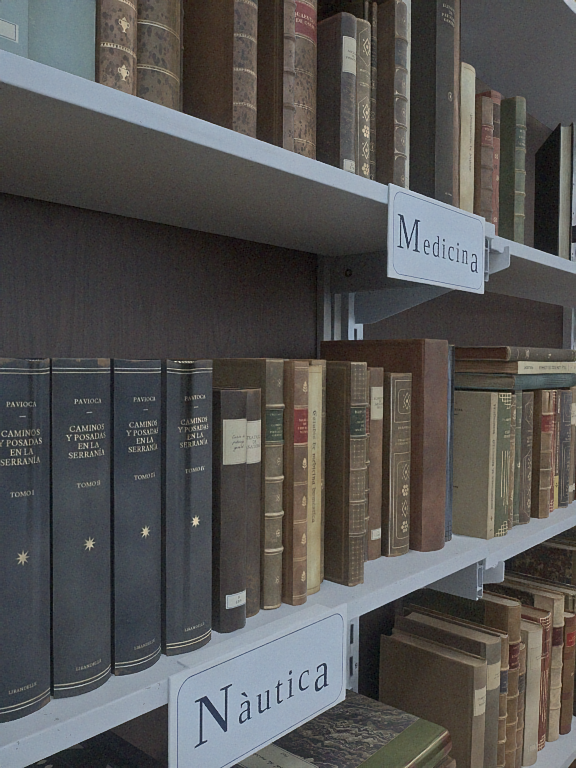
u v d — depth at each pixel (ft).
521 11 3.320
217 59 1.768
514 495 3.212
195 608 1.656
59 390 1.392
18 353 2.099
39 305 2.146
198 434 1.650
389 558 2.472
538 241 4.339
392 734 2.645
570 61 3.863
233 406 1.755
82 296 2.259
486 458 2.971
